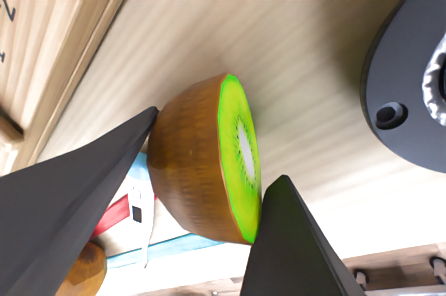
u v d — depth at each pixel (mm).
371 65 50
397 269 978
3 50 85
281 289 53
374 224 89
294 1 64
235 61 77
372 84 52
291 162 88
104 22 80
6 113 103
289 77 74
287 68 73
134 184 111
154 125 53
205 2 72
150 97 96
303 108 77
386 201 83
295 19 66
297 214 59
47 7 69
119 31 87
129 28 85
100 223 162
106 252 181
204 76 84
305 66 71
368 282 990
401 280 998
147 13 80
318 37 66
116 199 141
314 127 79
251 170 64
